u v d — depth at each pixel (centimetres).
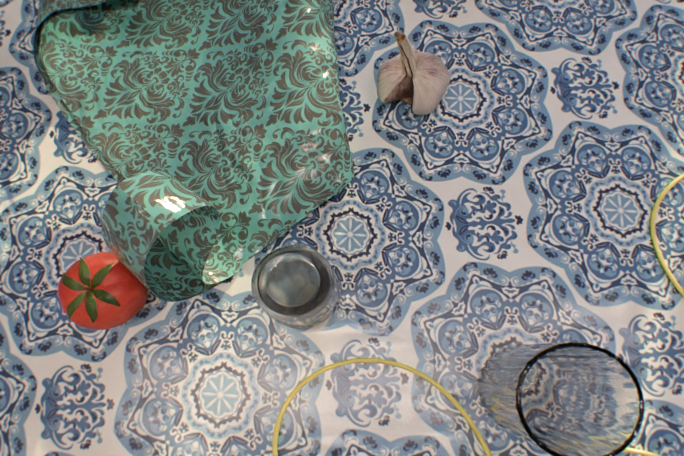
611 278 37.3
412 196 39.6
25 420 35.4
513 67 42.7
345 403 35.3
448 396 34.9
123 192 28.5
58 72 42.0
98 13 44.7
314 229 39.0
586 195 39.2
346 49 43.6
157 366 36.3
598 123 41.0
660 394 34.8
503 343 36.2
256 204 37.6
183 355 36.5
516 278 37.5
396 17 44.4
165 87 42.3
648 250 37.9
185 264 35.8
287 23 39.3
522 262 37.8
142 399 35.7
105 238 31.1
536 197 39.3
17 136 42.0
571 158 40.2
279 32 39.4
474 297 37.2
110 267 34.0
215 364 36.2
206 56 42.3
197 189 39.6
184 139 41.0
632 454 33.8
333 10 41.7
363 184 40.0
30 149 41.6
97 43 44.0
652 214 38.4
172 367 36.3
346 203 39.5
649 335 36.0
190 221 33.4
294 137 37.5
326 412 35.1
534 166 40.0
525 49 43.2
